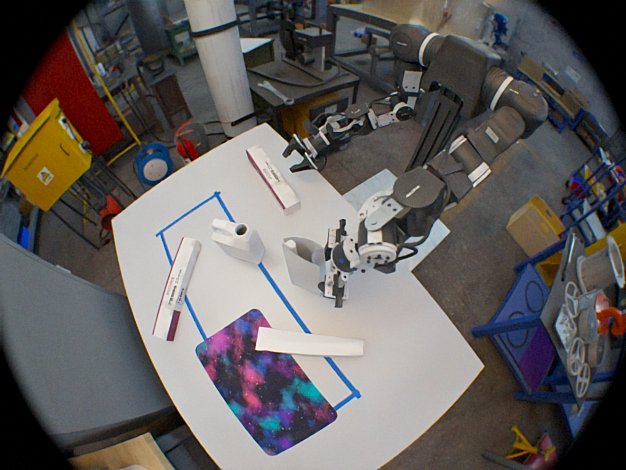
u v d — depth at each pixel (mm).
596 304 594
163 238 677
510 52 3224
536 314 697
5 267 163
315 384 513
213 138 1877
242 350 543
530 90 241
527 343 961
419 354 538
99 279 1310
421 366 523
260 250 614
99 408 269
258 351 543
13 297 168
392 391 499
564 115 2735
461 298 1287
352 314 588
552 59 2215
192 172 793
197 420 453
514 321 835
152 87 1486
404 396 491
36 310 232
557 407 811
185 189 759
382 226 309
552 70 2398
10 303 153
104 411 277
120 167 1802
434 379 505
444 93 416
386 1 1253
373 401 490
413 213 298
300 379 515
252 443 437
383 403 486
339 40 3070
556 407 814
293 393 499
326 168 1699
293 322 579
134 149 1904
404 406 479
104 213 1270
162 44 2776
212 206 726
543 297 1074
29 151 521
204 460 740
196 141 1578
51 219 1570
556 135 2388
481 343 1155
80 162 903
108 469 253
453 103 407
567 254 743
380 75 2429
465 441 878
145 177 1457
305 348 485
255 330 566
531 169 1849
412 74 458
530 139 2133
